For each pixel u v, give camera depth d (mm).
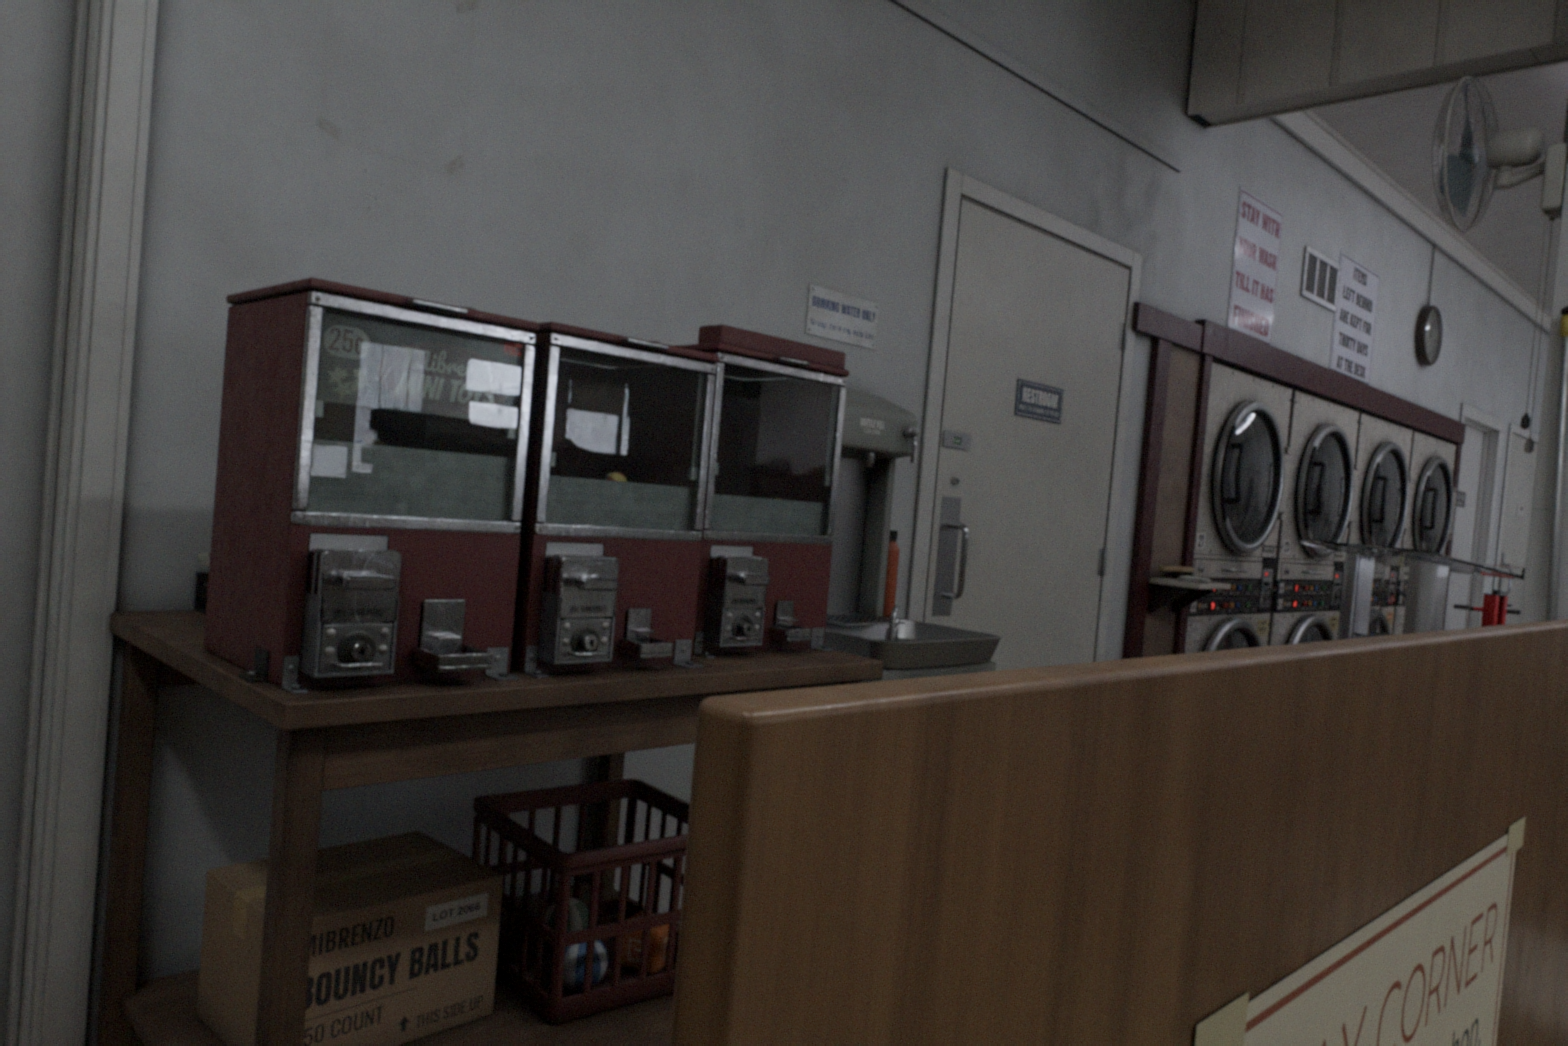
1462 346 6561
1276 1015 392
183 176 1674
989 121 3095
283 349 1240
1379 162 5146
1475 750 567
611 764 2255
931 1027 244
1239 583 4498
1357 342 5293
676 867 1785
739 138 2450
